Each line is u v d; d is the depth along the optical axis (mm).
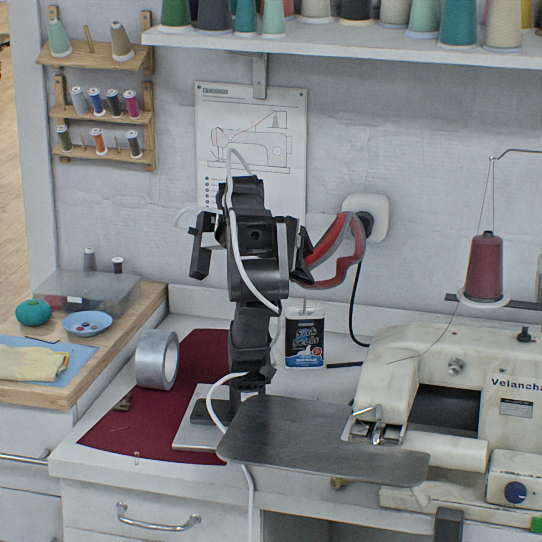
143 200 2416
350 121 2236
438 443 1768
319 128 2259
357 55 1939
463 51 1901
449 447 1762
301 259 2066
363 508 1839
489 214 2235
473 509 1790
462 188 2230
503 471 1758
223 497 1901
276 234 1809
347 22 2082
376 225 2255
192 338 2369
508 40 1885
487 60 1887
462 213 2249
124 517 1969
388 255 2321
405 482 1660
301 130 2265
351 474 1679
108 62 2244
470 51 1901
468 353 1834
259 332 1908
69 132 2401
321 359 2247
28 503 2171
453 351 1839
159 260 2460
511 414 1850
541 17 2003
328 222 2326
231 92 2273
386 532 2530
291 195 2321
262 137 2291
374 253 2327
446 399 1924
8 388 2059
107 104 2356
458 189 2233
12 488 2174
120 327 2276
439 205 2255
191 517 1968
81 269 2518
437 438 1775
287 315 2222
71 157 2422
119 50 2226
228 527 1965
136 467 1939
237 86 2266
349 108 2228
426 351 1850
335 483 1888
